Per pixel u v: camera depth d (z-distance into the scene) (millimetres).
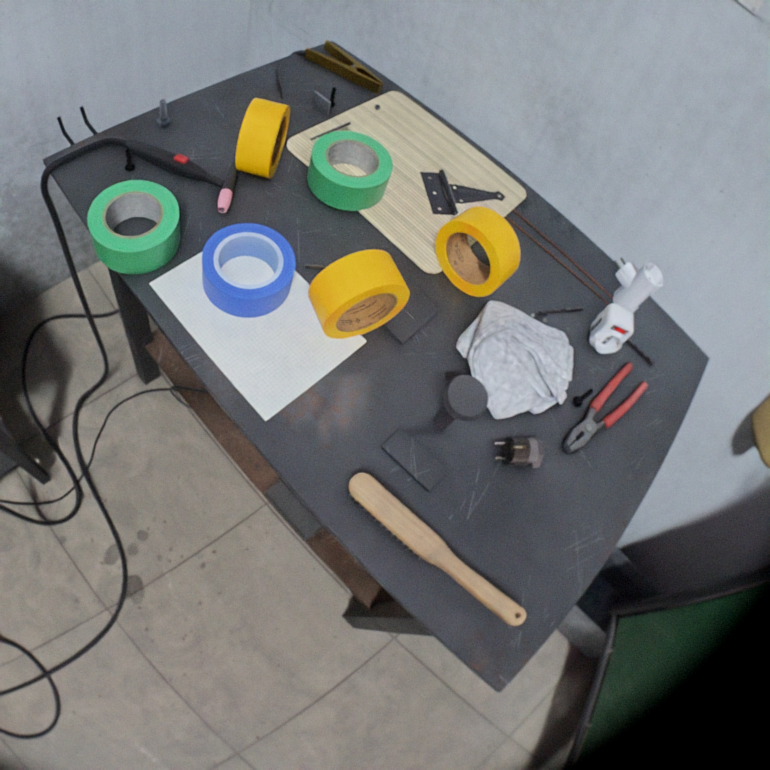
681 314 773
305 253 765
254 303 664
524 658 423
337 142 836
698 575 865
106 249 683
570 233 842
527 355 644
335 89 954
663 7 588
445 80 1011
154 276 717
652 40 630
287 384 638
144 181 755
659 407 638
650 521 981
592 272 792
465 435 610
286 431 601
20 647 914
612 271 798
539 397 627
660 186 727
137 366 1394
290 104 973
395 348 681
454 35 939
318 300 633
